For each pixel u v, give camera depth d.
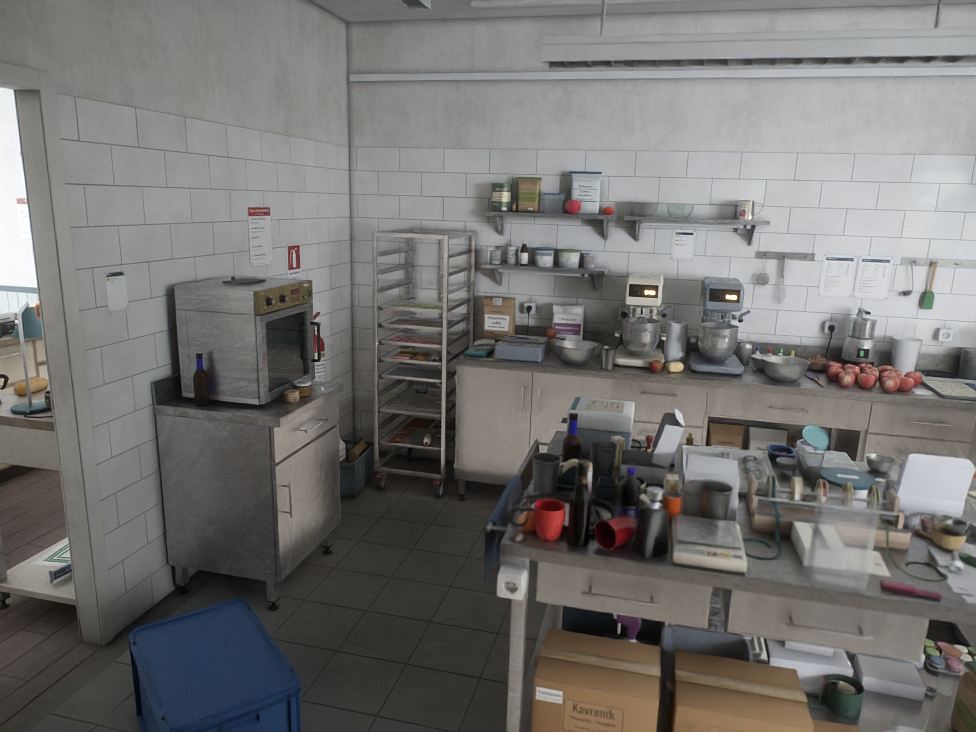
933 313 4.032
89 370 2.658
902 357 3.946
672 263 4.312
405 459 4.975
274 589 3.094
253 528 3.028
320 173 4.283
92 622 2.829
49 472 4.556
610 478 2.278
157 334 3.004
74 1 2.458
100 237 2.656
